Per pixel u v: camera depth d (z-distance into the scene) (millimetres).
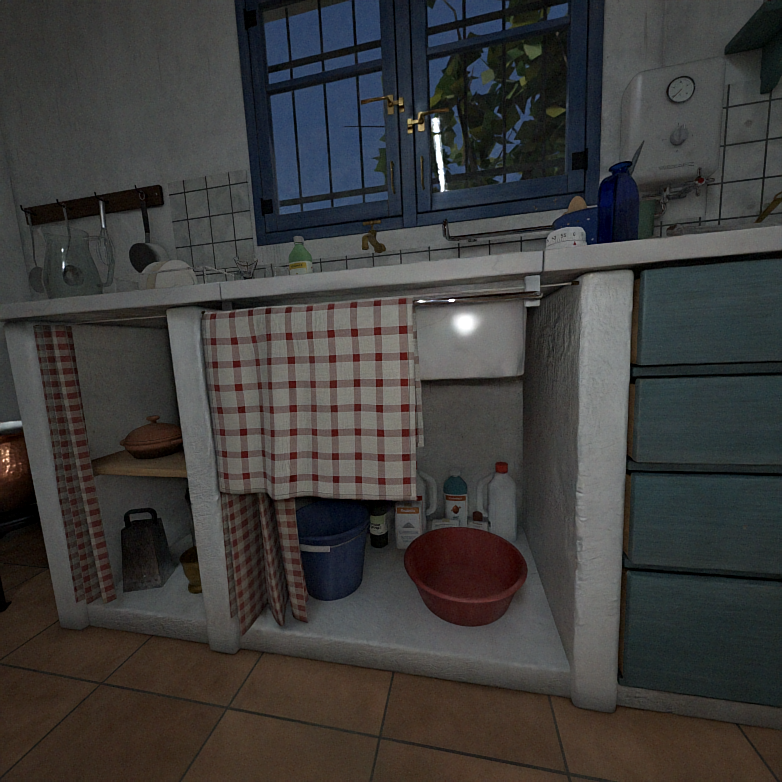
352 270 618
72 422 835
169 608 913
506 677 719
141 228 1395
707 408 545
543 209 1101
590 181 1065
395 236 1197
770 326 514
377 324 570
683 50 969
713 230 525
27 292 1541
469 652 739
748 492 549
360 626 823
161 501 1188
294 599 791
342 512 1071
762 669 581
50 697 756
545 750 614
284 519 756
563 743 623
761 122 948
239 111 1248
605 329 575
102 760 631
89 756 639
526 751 614
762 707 624
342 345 589
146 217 1332
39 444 871
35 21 1367
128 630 924
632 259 528
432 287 656
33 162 1459
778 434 530
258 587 823
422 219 1180
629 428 601
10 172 1489
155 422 983
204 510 794
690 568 599
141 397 1123
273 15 1334
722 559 570
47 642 907
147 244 1311
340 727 668
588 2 1012
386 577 995
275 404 616
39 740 670
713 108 895
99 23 1313
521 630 789
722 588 576
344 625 828
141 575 989
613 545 620
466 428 1237
